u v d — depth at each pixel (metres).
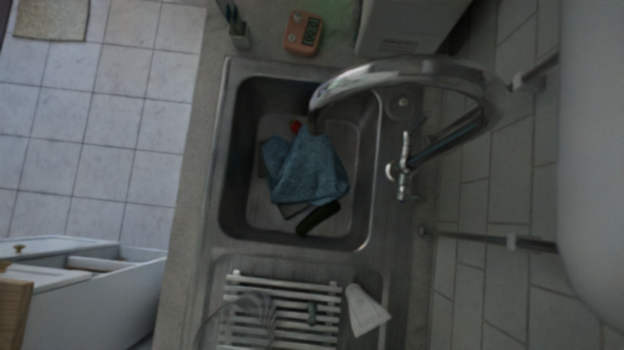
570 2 0.083
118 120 1.456
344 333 0.507
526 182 0.315
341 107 0.646
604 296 0.066
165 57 1.495
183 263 0.511
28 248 0.965
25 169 1.423
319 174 0.656
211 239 0.514
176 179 1.429
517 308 0.307
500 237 0.308
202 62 0.551
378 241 0.518
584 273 0.071
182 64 1.492
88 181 1.422
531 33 0.333
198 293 0.504
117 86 1.474
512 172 0.339
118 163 1.433
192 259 0.511
